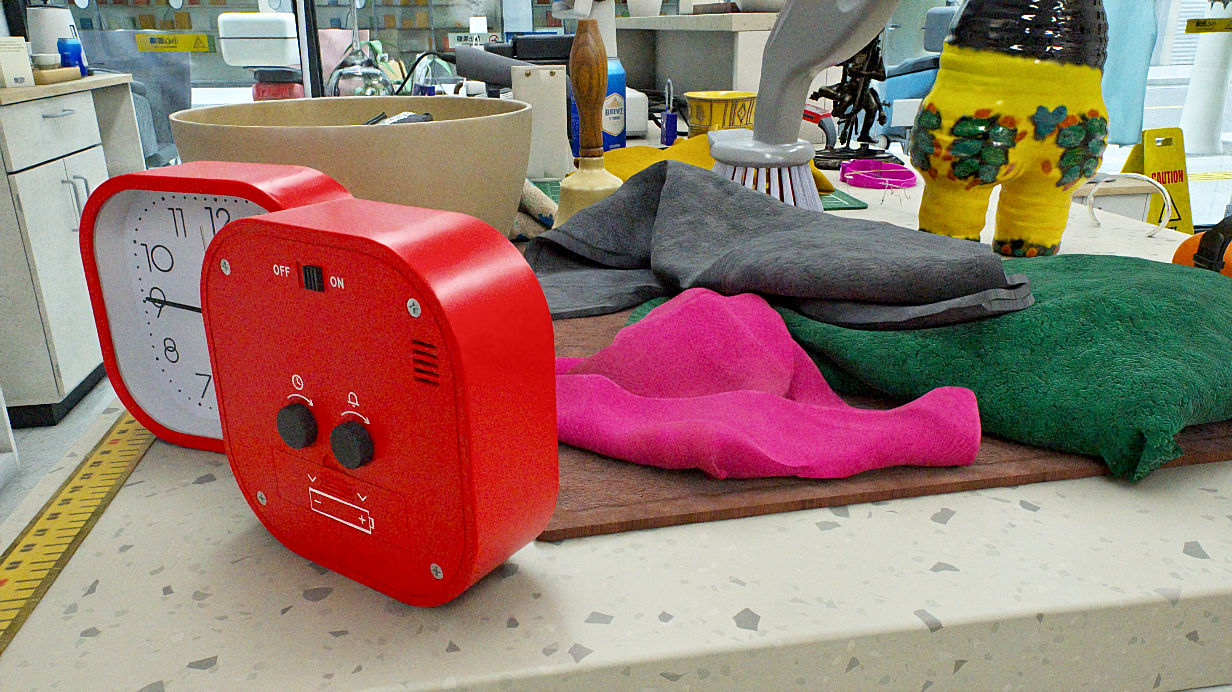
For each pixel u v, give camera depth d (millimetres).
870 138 1038
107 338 362
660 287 525
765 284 419
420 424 239
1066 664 269
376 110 560
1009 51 569
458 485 237
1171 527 303
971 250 424
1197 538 296
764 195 558
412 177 411
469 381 226
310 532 283
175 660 245
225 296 272
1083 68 575
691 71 1899
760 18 1177
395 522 257
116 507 323
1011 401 347
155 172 335
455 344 223
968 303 355
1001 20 567
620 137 1077
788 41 673
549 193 891
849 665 255
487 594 270
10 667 244
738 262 435
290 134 392
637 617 259
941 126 595
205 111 490
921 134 610
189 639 253
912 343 371
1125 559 285
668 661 244
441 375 229
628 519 302
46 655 248
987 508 315
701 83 1829
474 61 1168
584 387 363
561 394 364
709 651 246
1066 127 587
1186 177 3807
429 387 233
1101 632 267
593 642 249
